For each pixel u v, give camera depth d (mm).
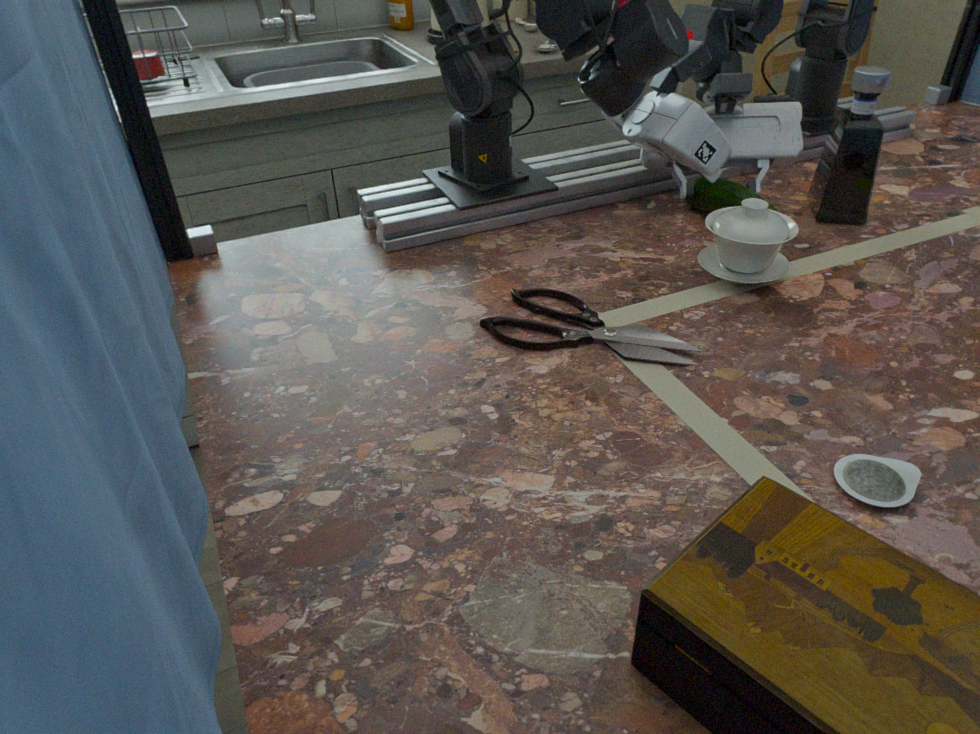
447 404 639
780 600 382
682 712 408
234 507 545
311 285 822
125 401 351
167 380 608
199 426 624
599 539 510
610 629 452
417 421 621
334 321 758
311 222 1727
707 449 583
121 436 337
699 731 399
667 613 381
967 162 1069
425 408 635
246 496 554
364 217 944
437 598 474
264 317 768
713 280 806
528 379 666
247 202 1638
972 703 334
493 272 835
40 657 179
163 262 868
